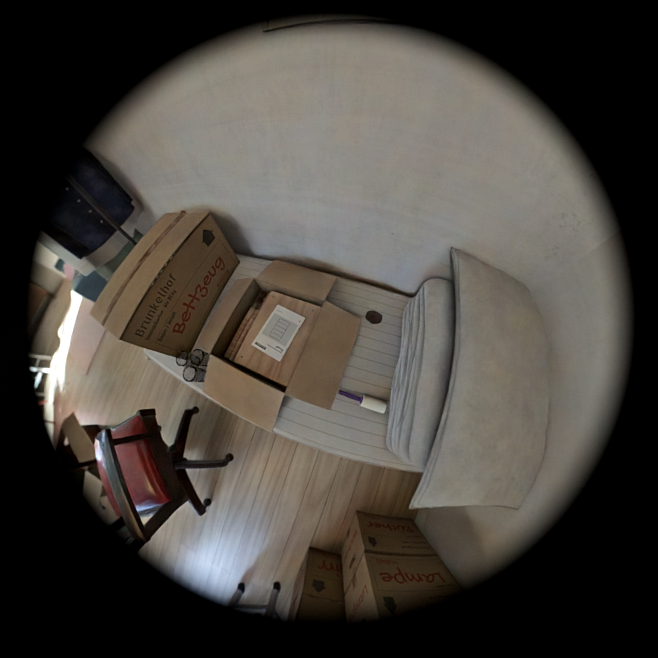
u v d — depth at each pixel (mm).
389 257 747
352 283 890
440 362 427
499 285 394
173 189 643
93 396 886
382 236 657
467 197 391
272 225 774
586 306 289
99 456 370
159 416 910
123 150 404
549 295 447
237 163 495
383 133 328
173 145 419
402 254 704
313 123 343
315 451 894
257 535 641
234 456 855
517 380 277
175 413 933
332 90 257
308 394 596
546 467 268
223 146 433
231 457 819
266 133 385
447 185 389
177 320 616
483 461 229
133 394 951
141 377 1016
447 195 415
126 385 974
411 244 639
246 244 968
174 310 591
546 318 450
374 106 272
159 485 409
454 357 377
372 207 554
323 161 446
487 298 369
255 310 788
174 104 275
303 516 718
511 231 403
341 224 667
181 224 593
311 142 396
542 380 287
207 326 745
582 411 233
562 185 211
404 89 218
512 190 305
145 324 468
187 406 962
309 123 345
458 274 459
